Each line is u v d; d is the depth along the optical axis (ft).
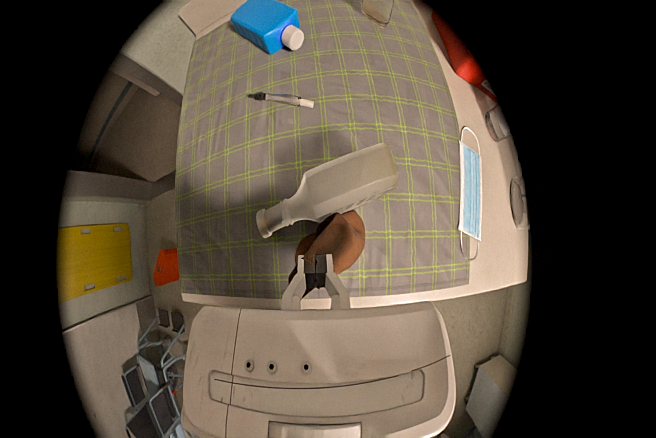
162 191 4.599
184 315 4.825
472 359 2.962
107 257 3.293
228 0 0.613
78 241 2.131
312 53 0.678
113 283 3.513
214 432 0.249
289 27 0.566
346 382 0.282
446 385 0.211
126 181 3.582
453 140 0.561
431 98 0.562
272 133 0.775
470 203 0.571
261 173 0.807
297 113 0.738
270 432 0.243
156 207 4.738
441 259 0.655
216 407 0.274
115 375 3.011
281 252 0.827
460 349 3.076
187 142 0.892
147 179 4.786
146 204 4.865
